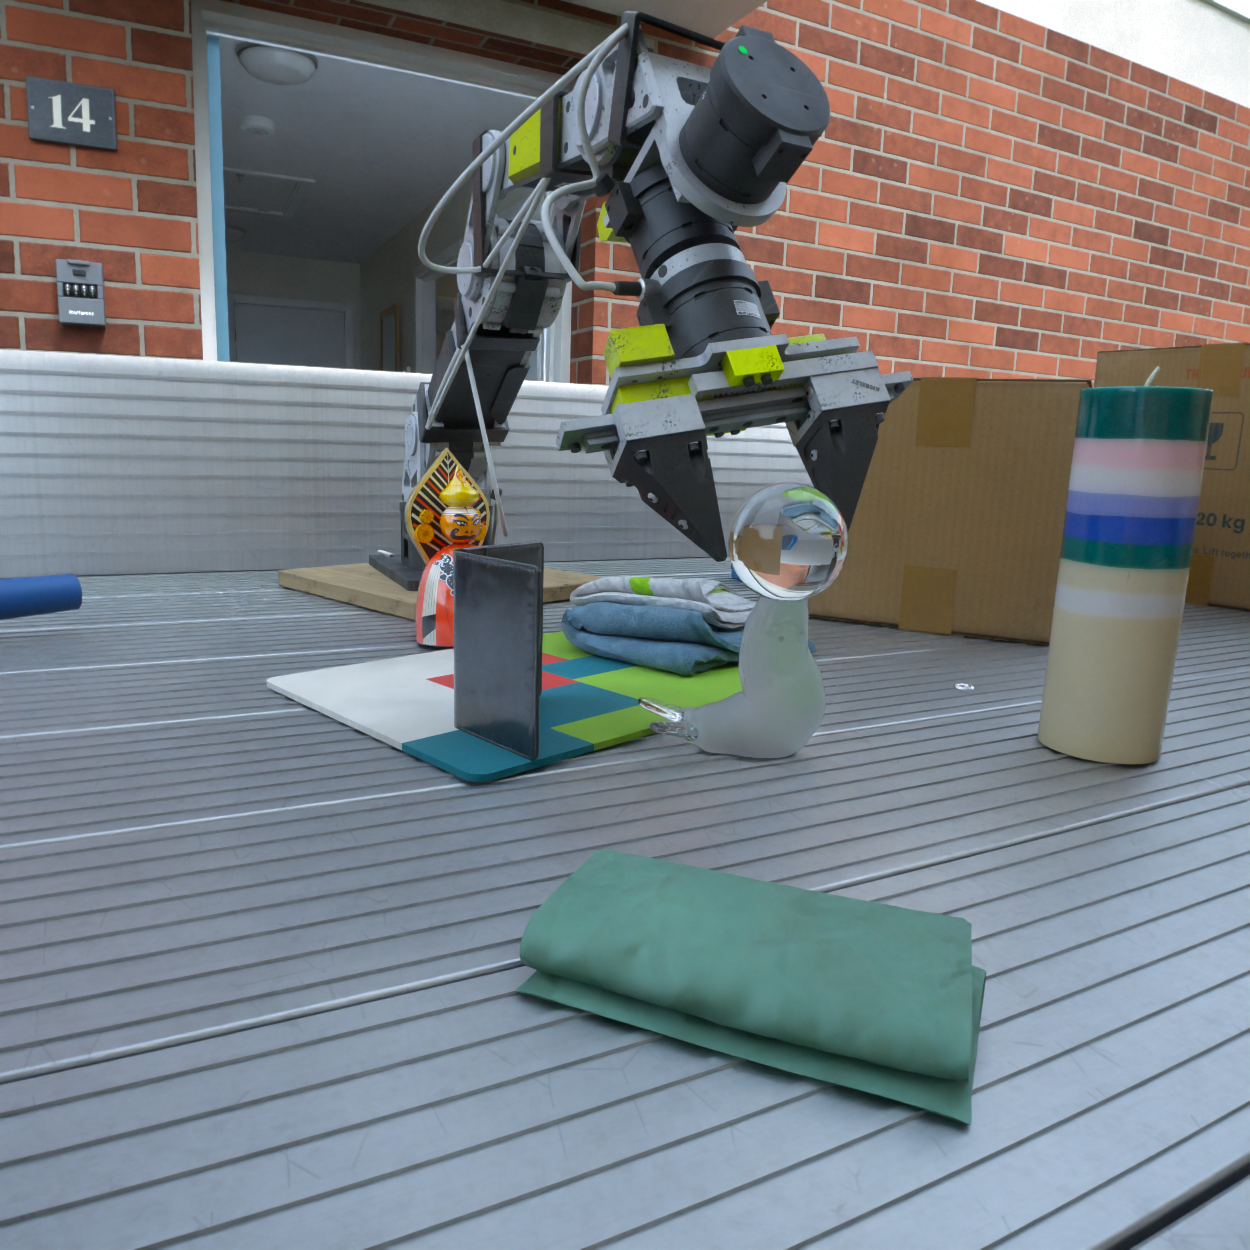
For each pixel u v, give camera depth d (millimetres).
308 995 262
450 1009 257
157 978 264
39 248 1818
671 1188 197
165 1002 255
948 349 2978
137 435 1006
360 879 333
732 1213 191
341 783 425
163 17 1836
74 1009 249
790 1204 193
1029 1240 185
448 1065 234
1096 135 3110
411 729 491
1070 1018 262
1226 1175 205
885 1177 201
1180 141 3315
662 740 506
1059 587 502
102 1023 242
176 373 1013
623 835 380
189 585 959
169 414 1018
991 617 811
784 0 2471
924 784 448
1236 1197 196
